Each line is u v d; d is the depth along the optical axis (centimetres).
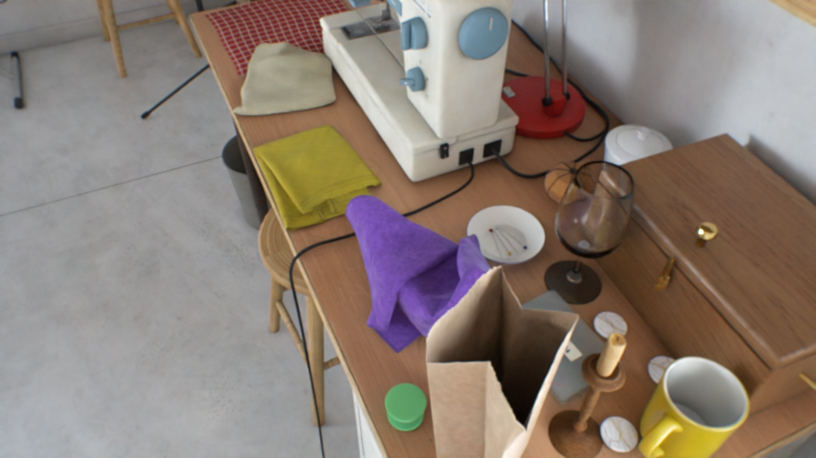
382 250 74.0
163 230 192.9
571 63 117.2
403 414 68.7
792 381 68.2
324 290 83.6
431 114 91.0
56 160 214.5
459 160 96.5
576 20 112.0
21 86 243.3
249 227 193.9
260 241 129.8
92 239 190.3
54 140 221.6
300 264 86.8
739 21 81.8
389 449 69.0
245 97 109.0
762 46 79.9
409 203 94.7
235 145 185.3
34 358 162.6
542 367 56.1
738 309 65.3
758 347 63.2
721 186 77.8
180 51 260.7
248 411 152.8
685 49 91.4
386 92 99.9
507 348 55.5
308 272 85.7
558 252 88.3
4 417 151.6
